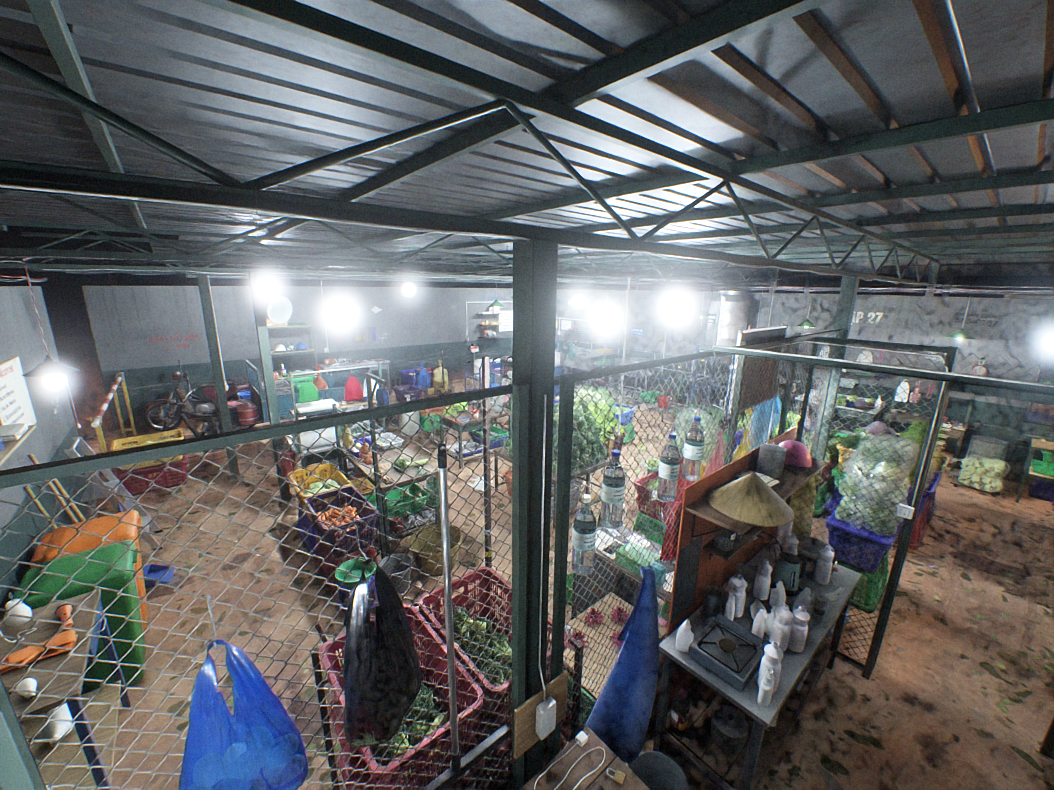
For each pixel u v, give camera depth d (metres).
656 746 2.376
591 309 11.609
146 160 2.012
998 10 0.848
